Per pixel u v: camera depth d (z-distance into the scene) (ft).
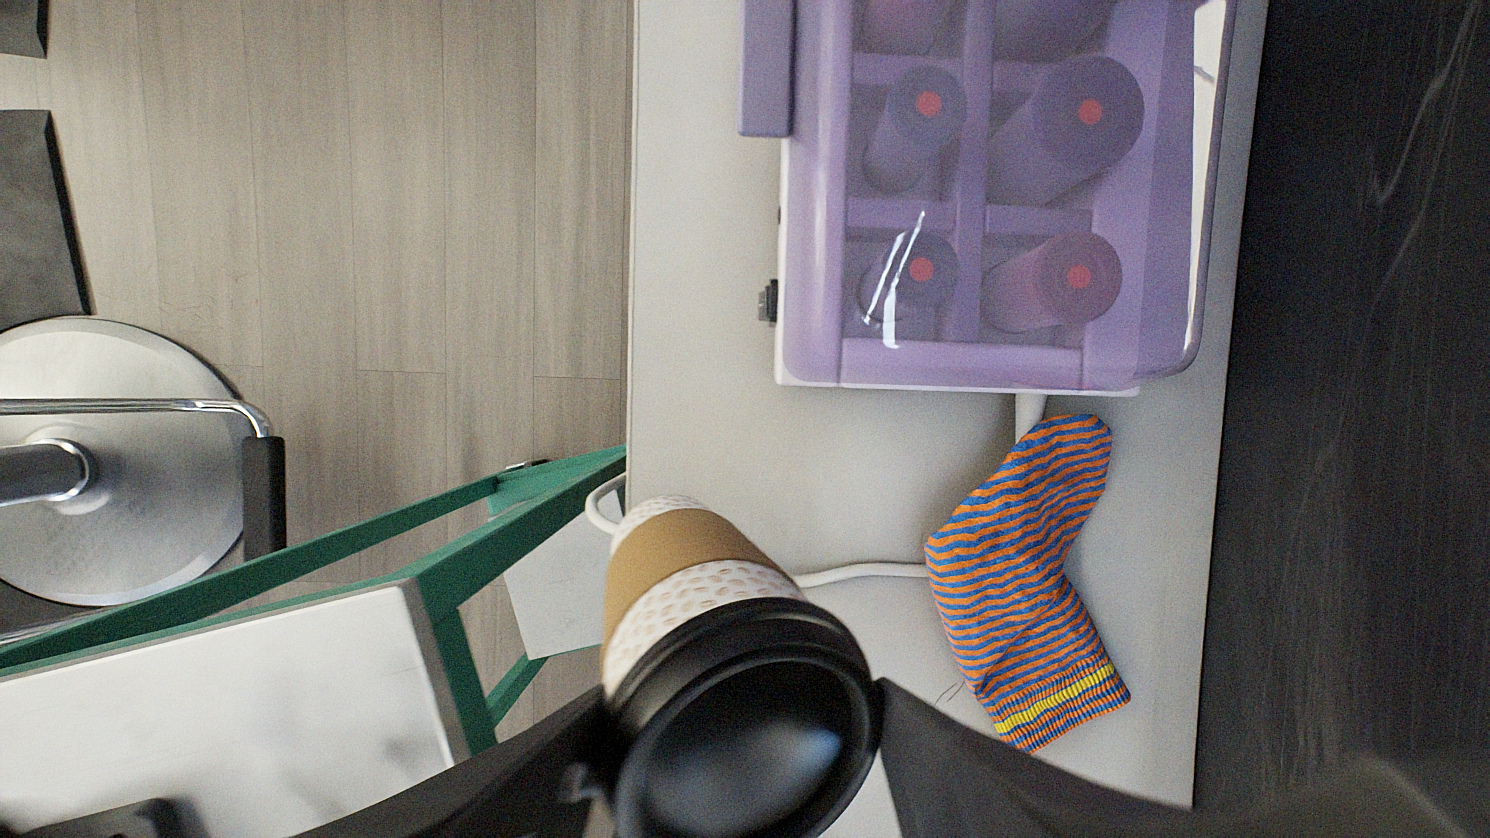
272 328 3.654
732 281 0.954
